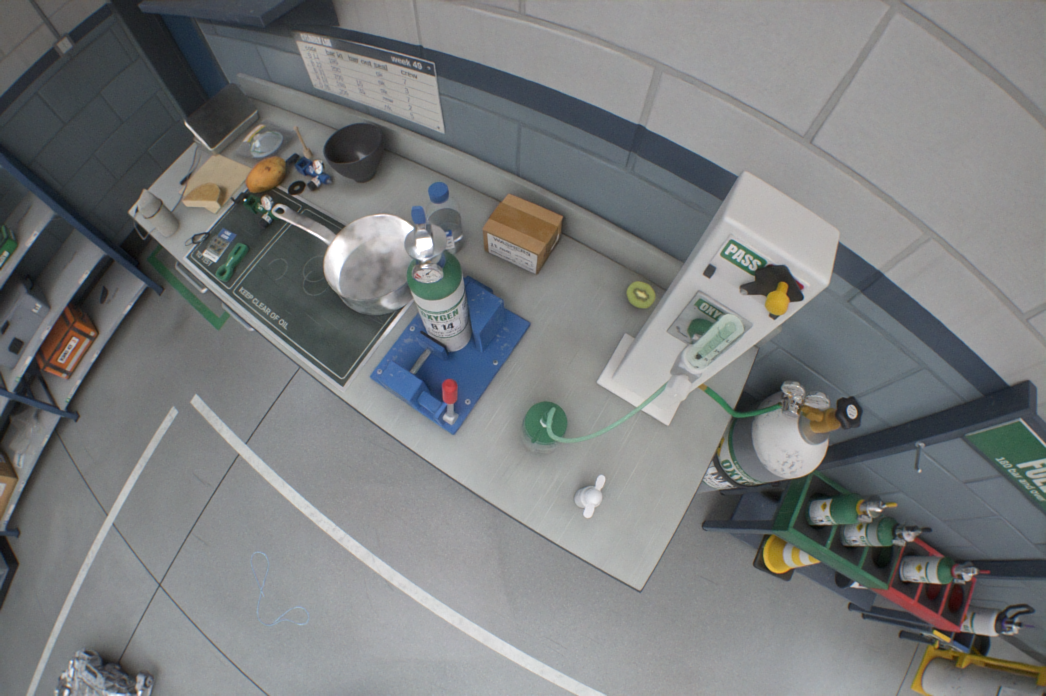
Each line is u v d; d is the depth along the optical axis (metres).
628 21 0.465
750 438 0.875
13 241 1.022
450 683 1.343
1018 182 0.283
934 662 1.220
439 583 1.480
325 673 1.329
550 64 0.596
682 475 0.759
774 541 1.354
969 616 0.889
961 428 0.559
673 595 1.466
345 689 1.311
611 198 0.797
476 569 1.503
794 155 0.491
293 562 1.480
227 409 1.684
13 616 1.199
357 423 1.683
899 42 0.281
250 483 1.580
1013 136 0.255
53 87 1.046
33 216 1.105
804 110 0.428
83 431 1.608
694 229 0.735
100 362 1.742
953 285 0.450
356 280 0.881
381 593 1.458
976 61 0.236
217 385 1.720
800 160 0.491
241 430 1.655
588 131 0.682
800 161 0.492
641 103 0.574
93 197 1.529
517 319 0.849
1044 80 0.190
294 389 1.724
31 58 0.882
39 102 1.023
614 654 1.389
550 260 0.907
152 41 1.278
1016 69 0.207
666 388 0.470
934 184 0.373
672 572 1.498
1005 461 0.512
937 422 0.633
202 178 1.003
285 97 1.033
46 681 1.107
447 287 0.605
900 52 0.289
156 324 1.822
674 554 1.523
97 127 1.357
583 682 1.350
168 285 1.901
